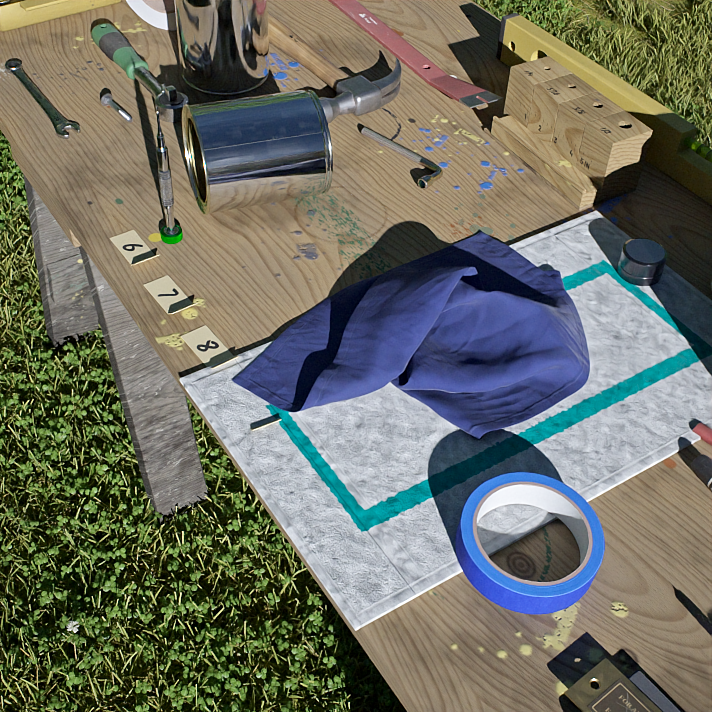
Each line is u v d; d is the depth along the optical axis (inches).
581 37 110.03
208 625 57.23
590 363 33.02
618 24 114.27
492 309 32.81
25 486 65.43
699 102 100.70
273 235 37.38
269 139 35.84
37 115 42.48
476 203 39.23
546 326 32.33
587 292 35.51
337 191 39.46
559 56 43.71
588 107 39.27
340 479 29.29
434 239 37.56
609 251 37.18
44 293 69.48
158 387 59.68
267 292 35.14
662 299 35.39
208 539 61.32
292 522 28.16
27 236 82.32
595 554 26.79
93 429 66.87
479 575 26.40
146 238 36.99
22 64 45.36
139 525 62.05
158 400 60.06
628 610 26.76
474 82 45.68
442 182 40.13
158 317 34.05
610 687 24.78
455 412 30.79
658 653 25.90
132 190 39.02
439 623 26.28
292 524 28.12
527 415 31.14
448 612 26.52
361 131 42.12
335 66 44.59
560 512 28.38
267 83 44.97
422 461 29.87
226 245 36.87
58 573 60.04
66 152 40.65
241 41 42.51
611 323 34.42
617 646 26.00
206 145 35.25
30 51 46.19
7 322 74.98
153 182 39.43
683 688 25.25
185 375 32.20
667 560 27.92
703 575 27.61
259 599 60.13
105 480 66.46
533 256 36.81
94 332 75.12
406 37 48.41
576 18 114.42
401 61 46.70
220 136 35.41
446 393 31.64
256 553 62.90
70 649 57.88
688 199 39.93
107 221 37.61
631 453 30.38
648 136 38.38
